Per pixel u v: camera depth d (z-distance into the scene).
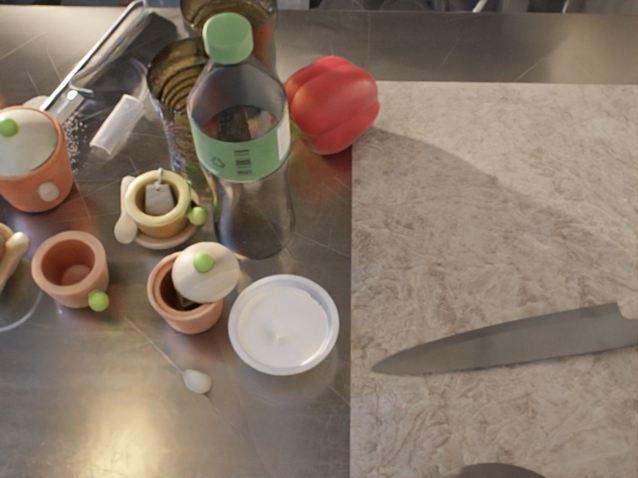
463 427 0.669
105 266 0.695
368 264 0.737
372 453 0.660
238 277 0.733
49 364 0.696
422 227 0.755
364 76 0.758
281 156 0.626
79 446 0.664
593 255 0.742
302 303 0.690
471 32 0.864
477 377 0.689
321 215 0.762
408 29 0.866
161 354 0.700
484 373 0.690
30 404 0.680
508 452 0.660
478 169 0.784
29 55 0.850
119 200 0.770
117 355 0.699
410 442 0.664
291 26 0.868
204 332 0.709
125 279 0.732
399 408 0.677
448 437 0.666
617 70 0.840
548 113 0.814
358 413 0.675
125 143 0.799
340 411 0.677
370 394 0.682
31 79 0.835
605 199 0.769
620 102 0.820
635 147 0.795
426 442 0.664
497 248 0.745
